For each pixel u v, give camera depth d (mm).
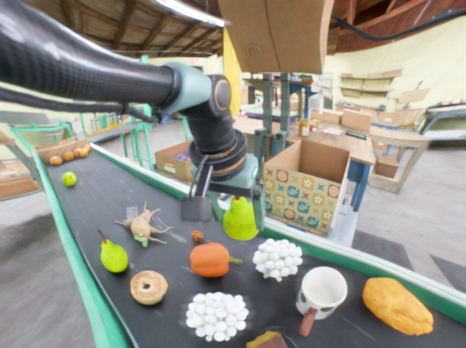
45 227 1660
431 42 3590
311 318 256
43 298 1047
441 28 3517
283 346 226
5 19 56
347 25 2326
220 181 243
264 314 318
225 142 212
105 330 208
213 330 239
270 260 406
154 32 3964
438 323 294
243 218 350
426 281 317
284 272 353
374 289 283
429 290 311
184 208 193
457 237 1423
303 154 1023
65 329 898
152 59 5310
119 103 115
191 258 397
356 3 3536
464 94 3608
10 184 1471
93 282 361
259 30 536
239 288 385
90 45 73
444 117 3414
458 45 3493
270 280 398
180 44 5431
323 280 341
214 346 262
